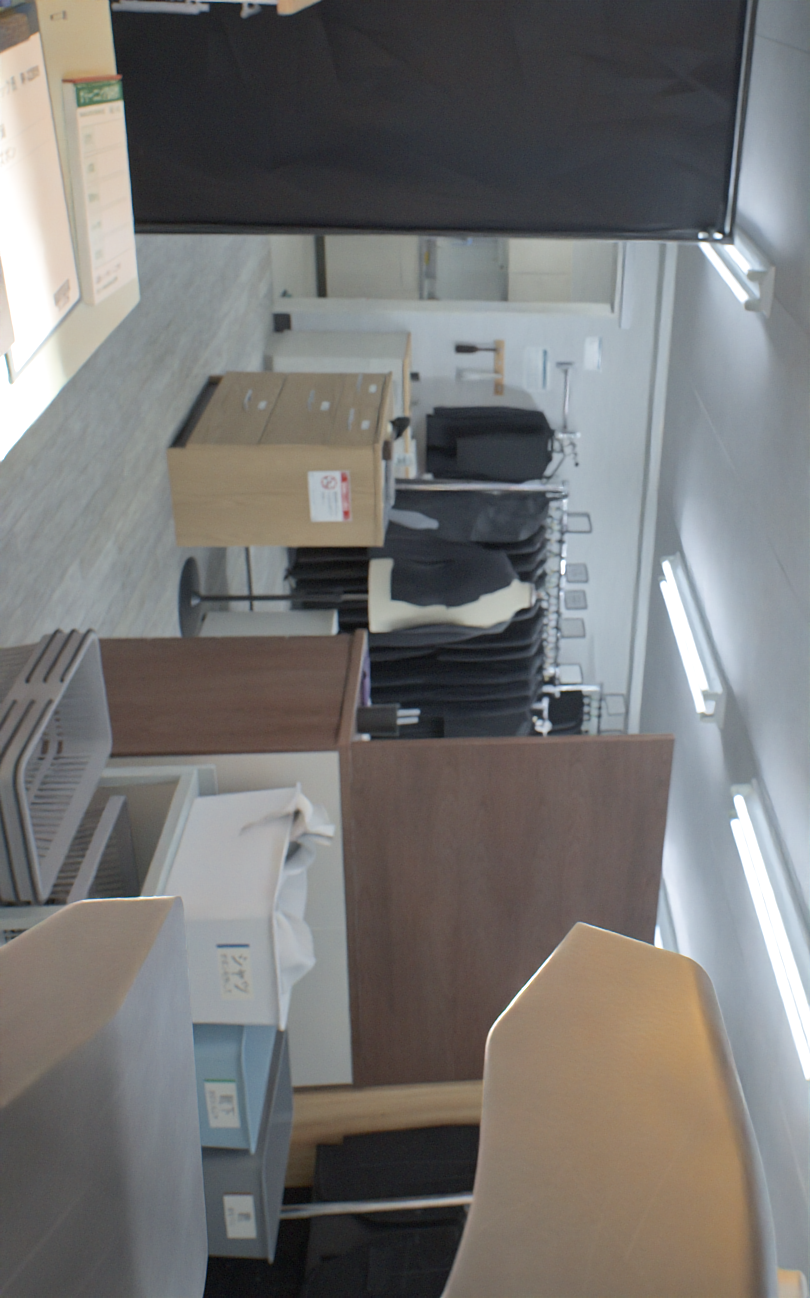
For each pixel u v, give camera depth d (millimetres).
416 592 4756
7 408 830
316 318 6902
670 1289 84
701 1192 93
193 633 4837
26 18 830
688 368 6350
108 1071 111
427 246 9301
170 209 3412
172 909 133
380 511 4614
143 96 3280
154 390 4248
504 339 7080
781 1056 4406
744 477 5061
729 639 5321
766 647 4671
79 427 3424
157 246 4273
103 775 2716
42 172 885
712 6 3337
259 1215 2788
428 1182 3285
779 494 4497
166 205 3410
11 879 2246
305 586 5150
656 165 3501
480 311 7010
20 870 2251
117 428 3799
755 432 4876
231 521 4569
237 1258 3218
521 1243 86
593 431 7389
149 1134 123
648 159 3490
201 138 3347
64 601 3308
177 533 4565
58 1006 112
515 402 7253
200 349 4980
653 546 7474
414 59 3306
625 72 3384
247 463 4479
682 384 6522
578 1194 91
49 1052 105
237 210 3434
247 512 4561
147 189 3397
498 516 5230
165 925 129
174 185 3403
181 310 4642
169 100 3289
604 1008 117
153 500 4246
